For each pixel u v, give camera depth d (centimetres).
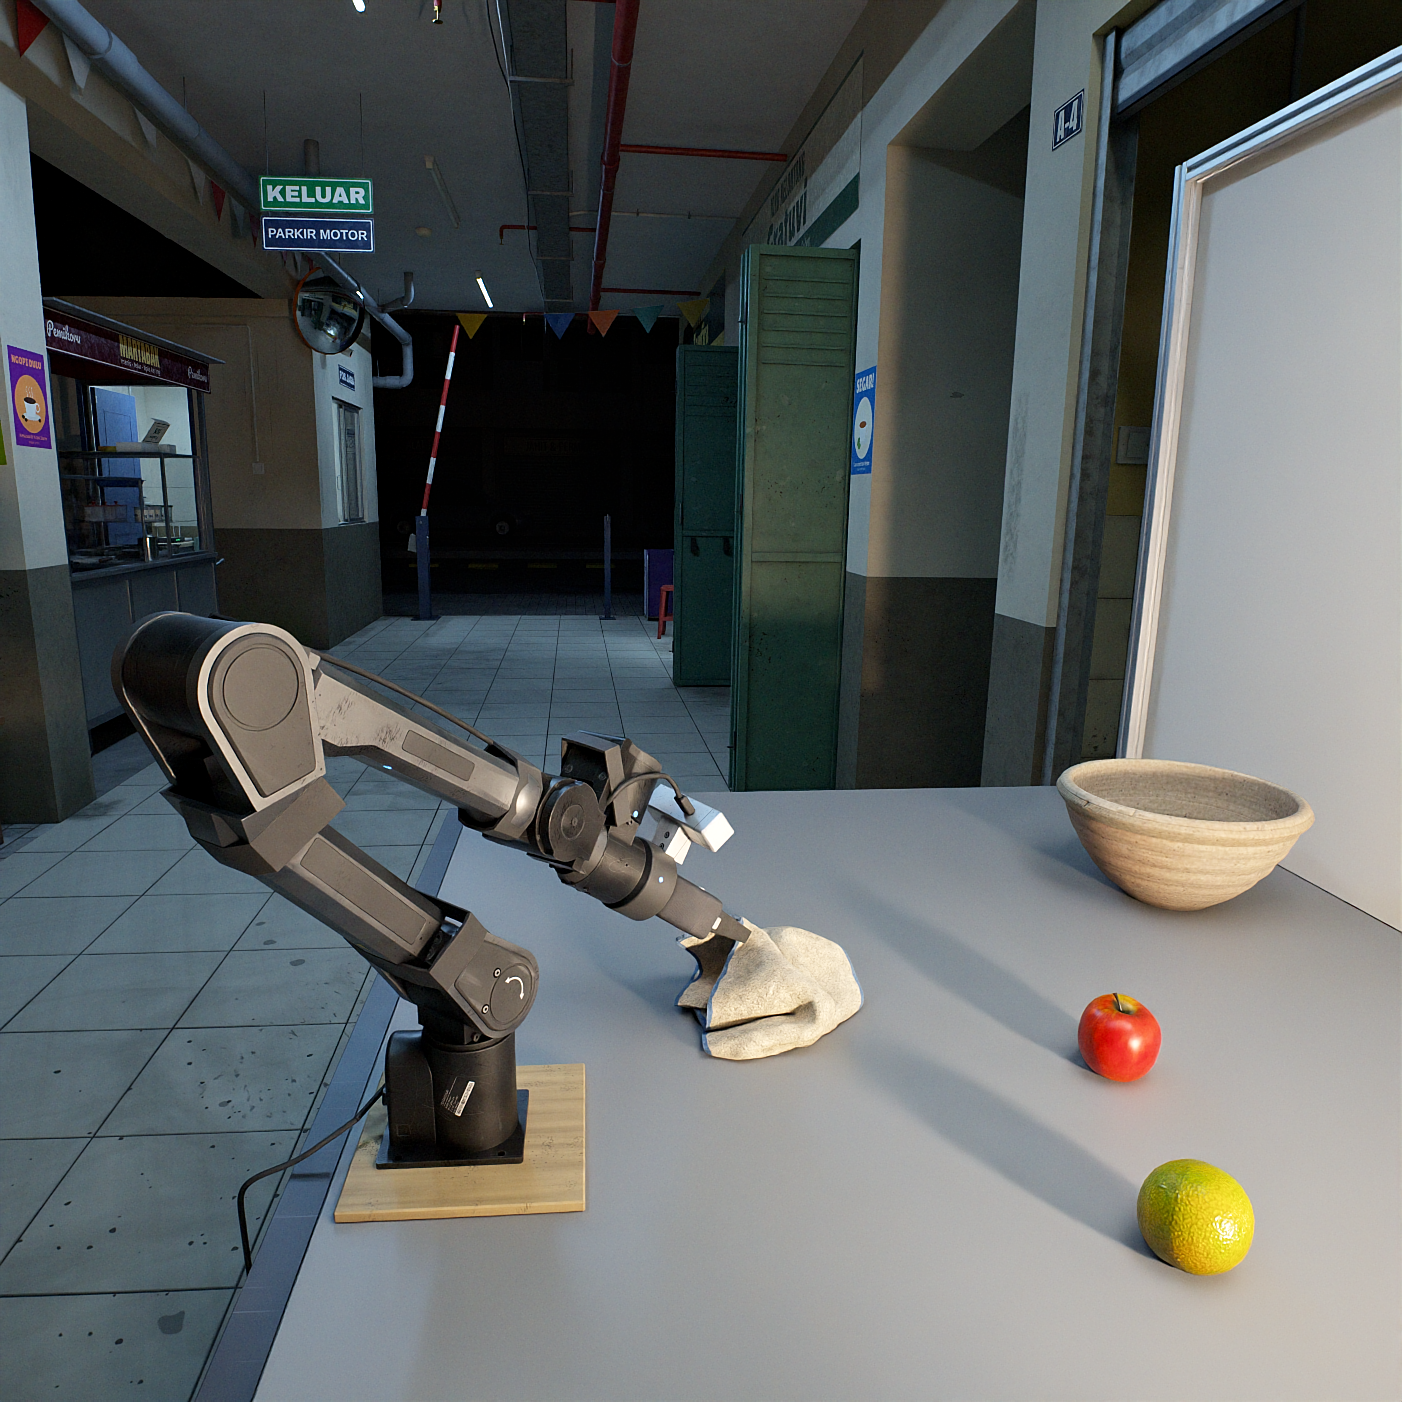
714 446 599.5
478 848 126.8
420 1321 53.3
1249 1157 67.7
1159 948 100.7
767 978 82.5
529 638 835.2
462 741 60.4
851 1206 63.0
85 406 549.5
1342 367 112.2
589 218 610.4
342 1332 52.3
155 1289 145.8
